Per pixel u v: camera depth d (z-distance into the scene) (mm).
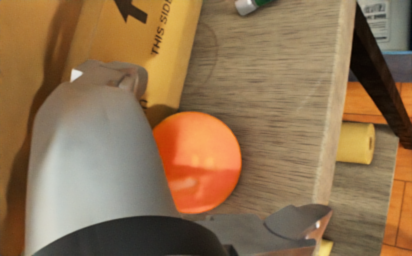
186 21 293
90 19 220
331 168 222
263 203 225
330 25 222
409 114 945
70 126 88
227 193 213
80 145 84
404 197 906
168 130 208
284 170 221
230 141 212
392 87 513
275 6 255
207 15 299
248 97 252
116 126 96
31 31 151
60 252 61
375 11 1024
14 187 167
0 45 128
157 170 92
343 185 843
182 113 221
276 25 250
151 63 266
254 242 107
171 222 72
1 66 132
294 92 229
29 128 172
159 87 275
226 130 217
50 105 102
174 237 68
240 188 239
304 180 211
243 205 235
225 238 105
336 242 820
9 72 140
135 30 250
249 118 248
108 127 94
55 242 64
